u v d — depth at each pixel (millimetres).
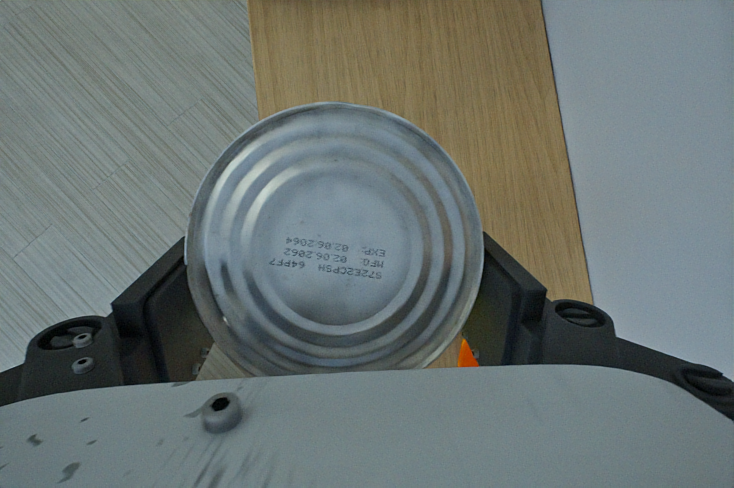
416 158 96
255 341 95
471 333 107
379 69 478
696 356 342
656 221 367
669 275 360
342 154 95
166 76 1208
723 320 313
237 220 94
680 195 338
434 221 97
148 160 1179
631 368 69
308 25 476
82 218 1146
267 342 95
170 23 1225
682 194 336
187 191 1179
